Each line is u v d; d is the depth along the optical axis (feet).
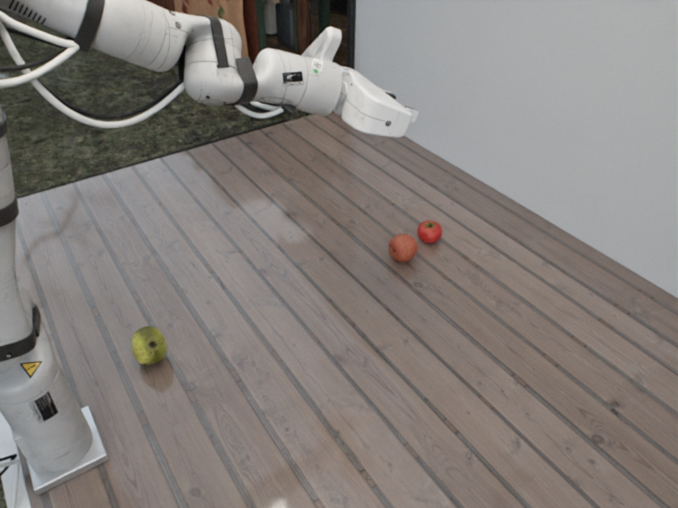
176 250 4.152
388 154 5.330
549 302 3.682
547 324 3.520
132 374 3.218
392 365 3.264
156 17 1.914
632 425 2.923
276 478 2.702
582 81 3.739
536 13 3.851
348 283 3.845
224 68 2.154
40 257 4.093
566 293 3.751
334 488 2.660
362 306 3.662
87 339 3.438
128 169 5.130
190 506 2.591
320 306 3.665
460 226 4.378
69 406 2.556
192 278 3.896
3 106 12.727
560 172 4.162
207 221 4.451
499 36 4.192
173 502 2.607
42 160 10.686
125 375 3.212
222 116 12.224
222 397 3.087
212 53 2.137
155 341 3.139
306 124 5.869
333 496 2.628
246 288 3.810
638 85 3.422
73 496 2.629
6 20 1.627
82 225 4.418
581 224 4.167
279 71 2.280
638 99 3.453
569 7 3.626
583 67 3.695
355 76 2.502
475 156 4.875
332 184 4.894
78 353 3.347
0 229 1.857
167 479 2.699
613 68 3.520
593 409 3.007
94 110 12.544
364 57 5.741
